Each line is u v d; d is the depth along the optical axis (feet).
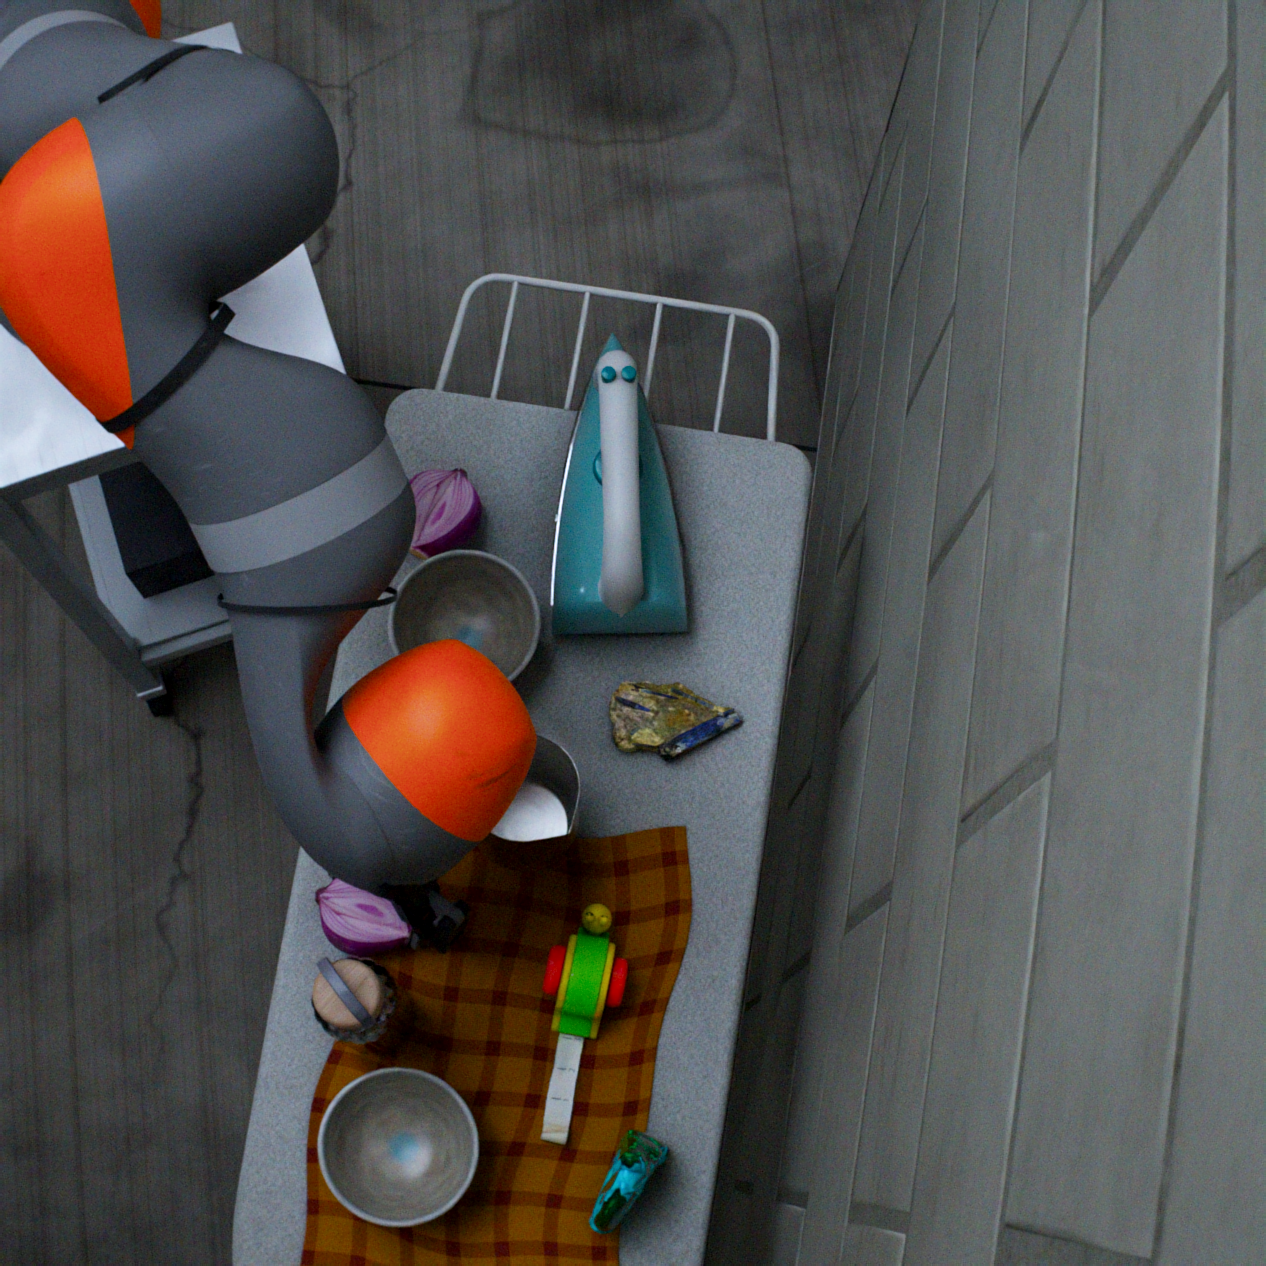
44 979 7.633
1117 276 2.765
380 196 8.735
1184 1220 1.752
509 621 5.057
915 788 4.036
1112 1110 2.094
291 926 4.896
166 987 7.644
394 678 3.826
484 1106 4.765
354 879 3.840
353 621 3.705
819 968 5.282
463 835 3.854
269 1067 4.781
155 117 3.350
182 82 3.431
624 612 4.931
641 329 8.572
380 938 4.719
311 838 3.800
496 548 5.212
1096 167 3.054
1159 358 2.444
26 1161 7.407
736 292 8.642
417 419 5.317
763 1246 5.434
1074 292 3.084
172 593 7.394
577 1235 4.672
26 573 8.147
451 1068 4.793
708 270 8.671
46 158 3.320
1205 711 2.027
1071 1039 2.345
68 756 7.915
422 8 9.051
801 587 8.190
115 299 3.356
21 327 3.414
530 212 8.732
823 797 5.928
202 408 3.465
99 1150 7.435
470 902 4.918
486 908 4.917
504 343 5.462
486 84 8.931
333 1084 4.768
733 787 5.037
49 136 3.383
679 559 5.053
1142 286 2.594
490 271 8.636
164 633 7.346
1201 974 1.856
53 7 3.939
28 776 7.884
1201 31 2.420
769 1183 5.579
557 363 8.511
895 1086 3.643
